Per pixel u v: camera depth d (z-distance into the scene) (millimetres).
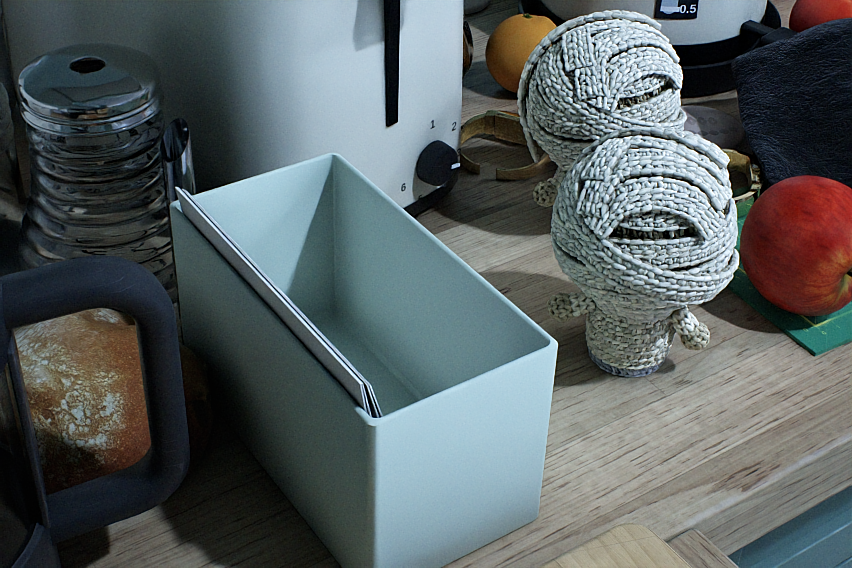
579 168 575
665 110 660
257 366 528
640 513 550
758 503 573
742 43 856
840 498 743
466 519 514
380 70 642
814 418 601
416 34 651
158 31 628
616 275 558
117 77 571
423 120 684
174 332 447
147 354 448
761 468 574
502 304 511
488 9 946
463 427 481
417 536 501
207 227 530
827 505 738
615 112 645
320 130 632
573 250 572
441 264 543
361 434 460
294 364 493
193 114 638
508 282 679
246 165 637
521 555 530
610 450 581
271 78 607
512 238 712
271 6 588
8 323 420
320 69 614
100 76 571
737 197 723
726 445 585
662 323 604
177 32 618
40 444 515
